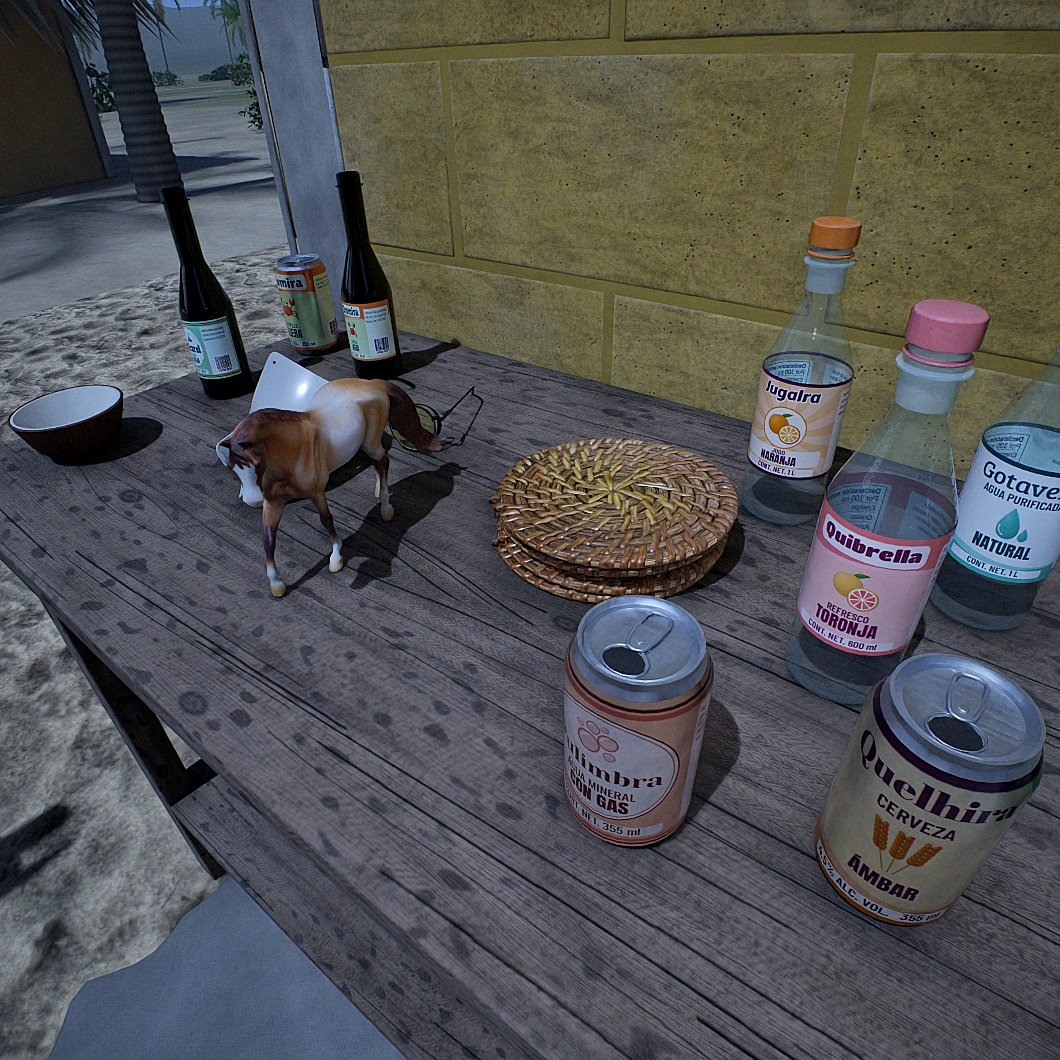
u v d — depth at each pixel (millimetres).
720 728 398
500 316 864
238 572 535
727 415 731
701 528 479
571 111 674
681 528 480
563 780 373
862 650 377
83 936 1051
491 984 291
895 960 291
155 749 944
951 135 497
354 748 395
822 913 309
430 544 557
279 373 705
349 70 821
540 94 686
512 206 773
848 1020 273
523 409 756
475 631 472
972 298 540
